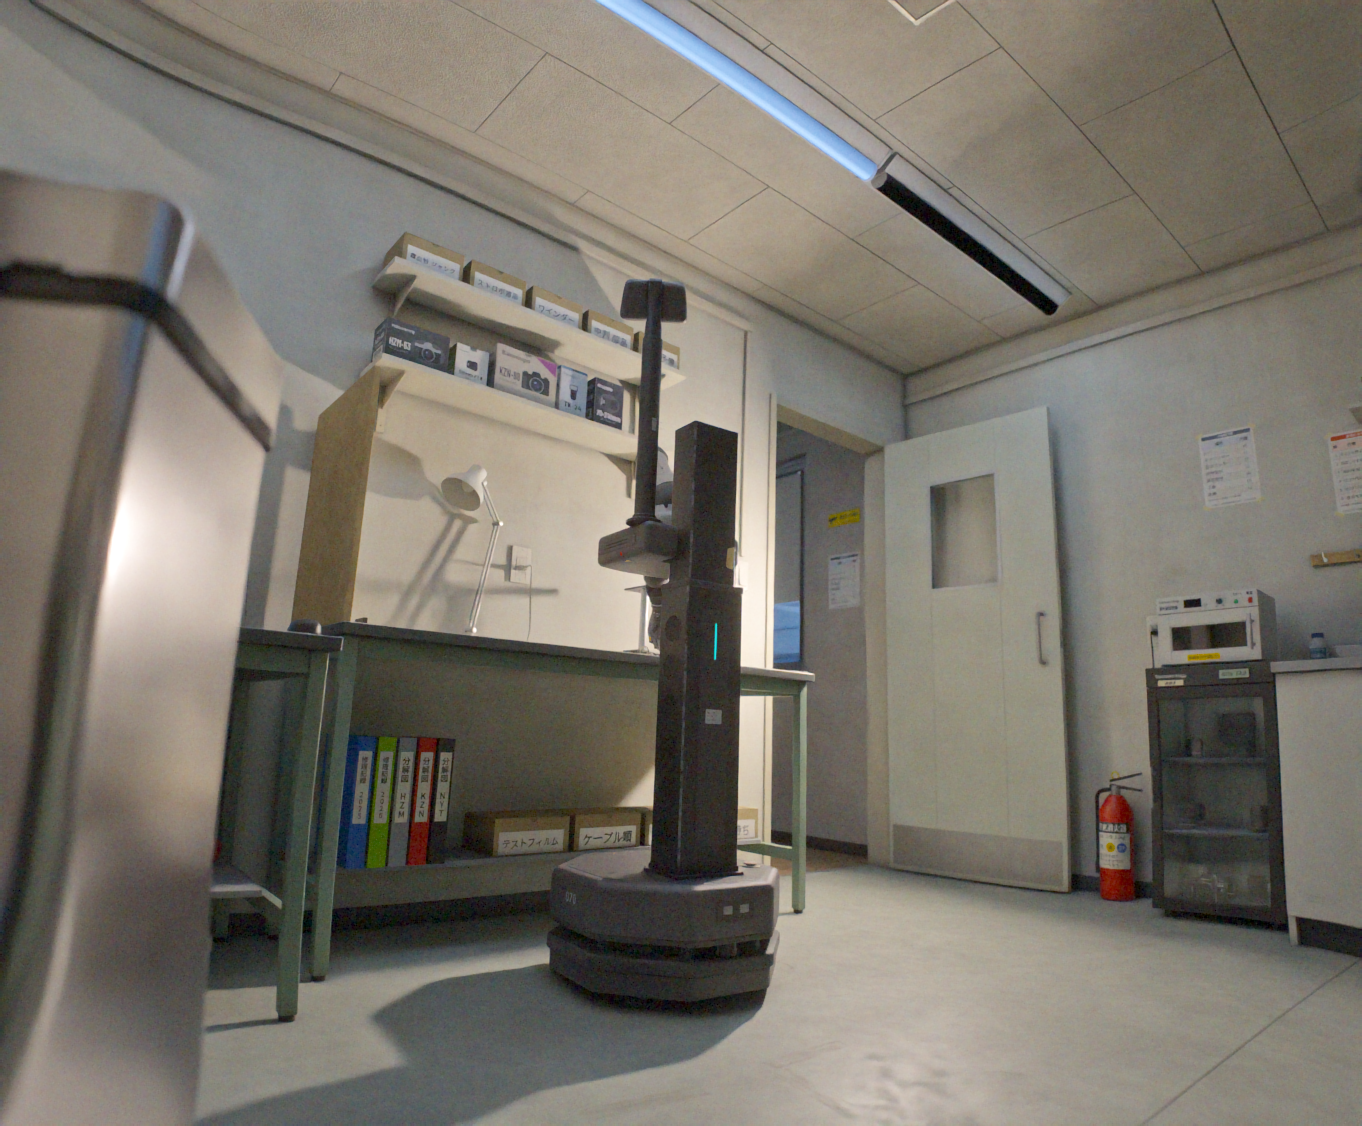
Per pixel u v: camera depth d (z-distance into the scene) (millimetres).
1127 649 3219
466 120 2559
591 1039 1485
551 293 2660
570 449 2848
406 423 2471
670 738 1851
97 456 455
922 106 2421
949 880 3408
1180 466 3159
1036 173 2682
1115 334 3421
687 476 1977
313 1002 1567
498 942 2149
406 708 2361
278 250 2279
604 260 3034
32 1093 416
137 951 510
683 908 1658
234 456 655
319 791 2179
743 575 3308
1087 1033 1529
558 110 2510
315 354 2318
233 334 611
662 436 3134
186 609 582
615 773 2798
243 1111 1071
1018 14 2036
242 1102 1097
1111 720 3223
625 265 3096
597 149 2686
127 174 2023
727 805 1857
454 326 2617
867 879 3371
